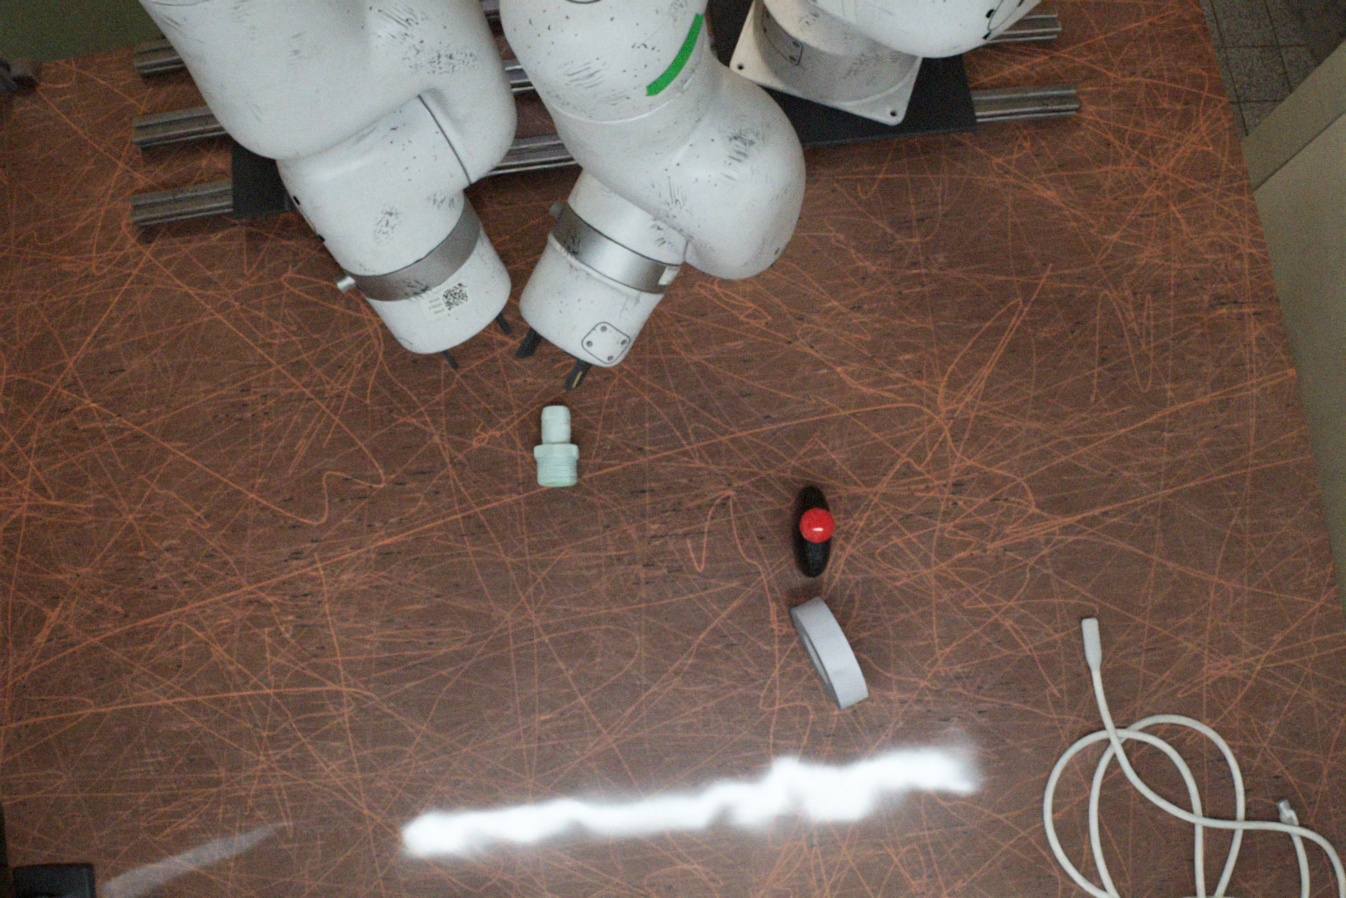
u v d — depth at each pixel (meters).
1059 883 0.753
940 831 0.760
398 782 0.765
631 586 0.791
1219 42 1.854
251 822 0.759
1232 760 0.763
